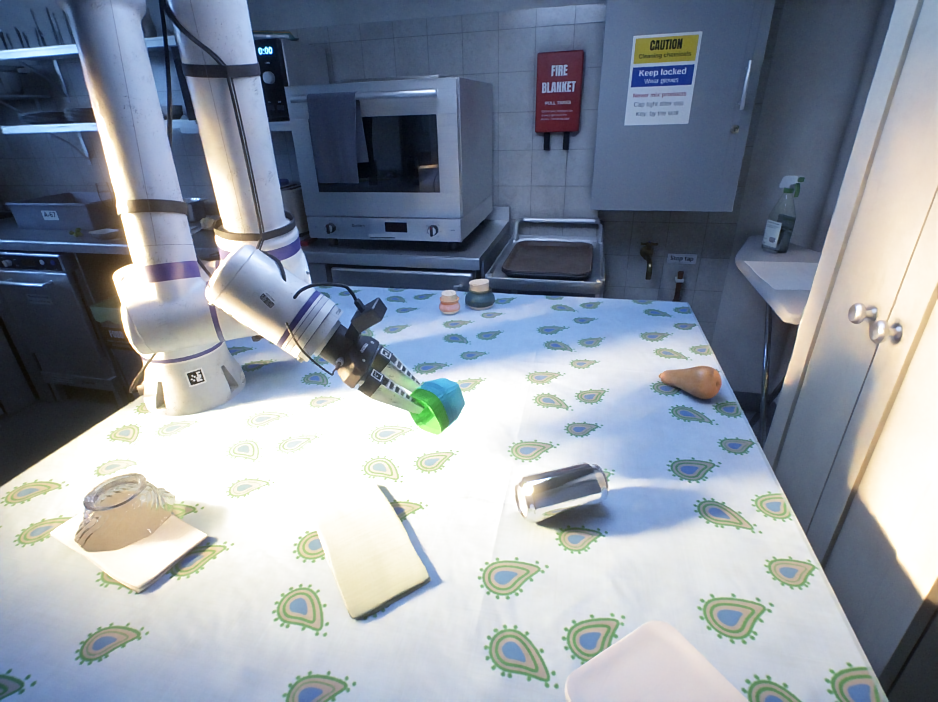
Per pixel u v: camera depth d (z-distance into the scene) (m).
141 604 0.607
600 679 0.441
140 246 0.718
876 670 0.703
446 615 0.580
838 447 0.853
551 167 2.130
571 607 0.584
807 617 0.563
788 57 1.771
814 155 1.877
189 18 0.738
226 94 0.798
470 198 1.799
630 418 0.931
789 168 1.915
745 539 0.666
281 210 0.954
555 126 2.020
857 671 0.508
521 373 1.103
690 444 0.854
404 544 0.670
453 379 1.089
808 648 0.531
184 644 0.559
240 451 0.879
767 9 1.502
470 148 1.740
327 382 1.096
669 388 1.024
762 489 0.750
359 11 2.056
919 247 0.686
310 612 0.590
